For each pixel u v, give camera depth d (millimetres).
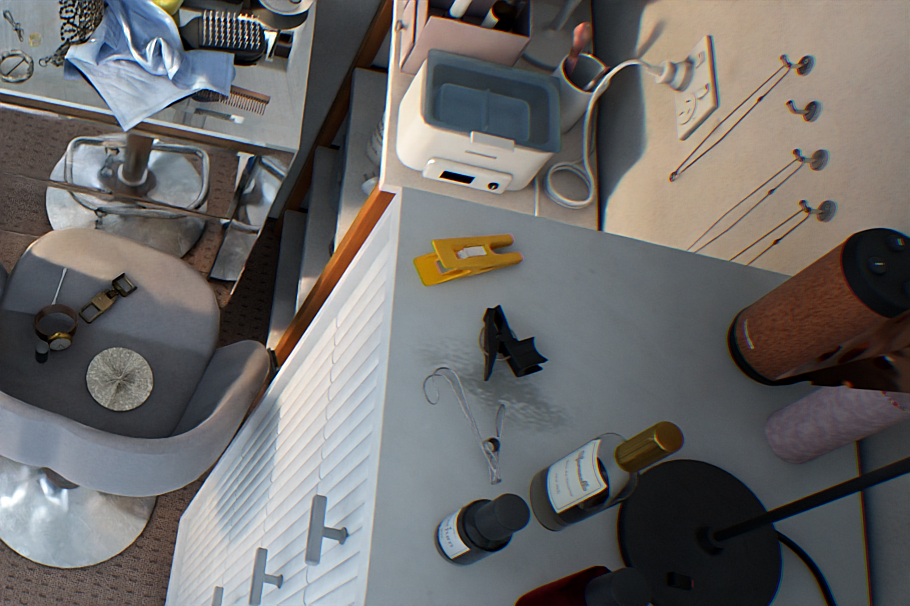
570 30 1521
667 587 755
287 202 2269
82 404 1514
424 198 903
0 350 1550
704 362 846
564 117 1420
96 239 1630
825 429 757
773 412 825
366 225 1531
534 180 1423
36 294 1584
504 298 865
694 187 1188
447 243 851
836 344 753
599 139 1476
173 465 1283
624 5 1470
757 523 707
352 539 871
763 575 759
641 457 661
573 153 1452
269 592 1153
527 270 877
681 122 1227
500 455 809
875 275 704
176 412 1518
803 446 785
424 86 1362
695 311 865
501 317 839
